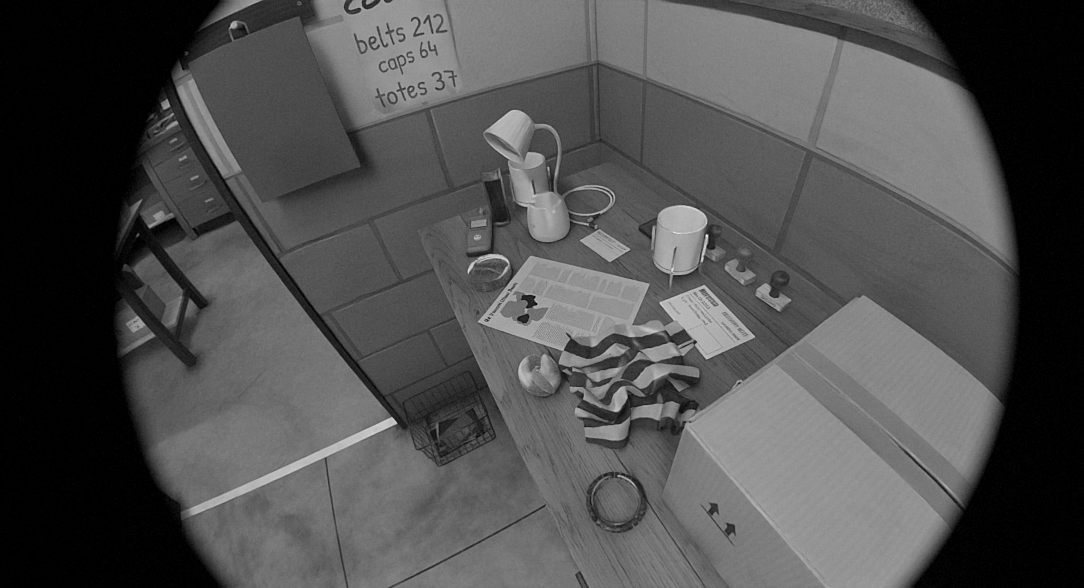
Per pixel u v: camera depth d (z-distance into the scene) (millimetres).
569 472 548
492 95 949
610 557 467
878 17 411
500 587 1136
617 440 539
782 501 293
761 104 651
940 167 438
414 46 795
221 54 589
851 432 324
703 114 783
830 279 671
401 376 1380
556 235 900
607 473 542
